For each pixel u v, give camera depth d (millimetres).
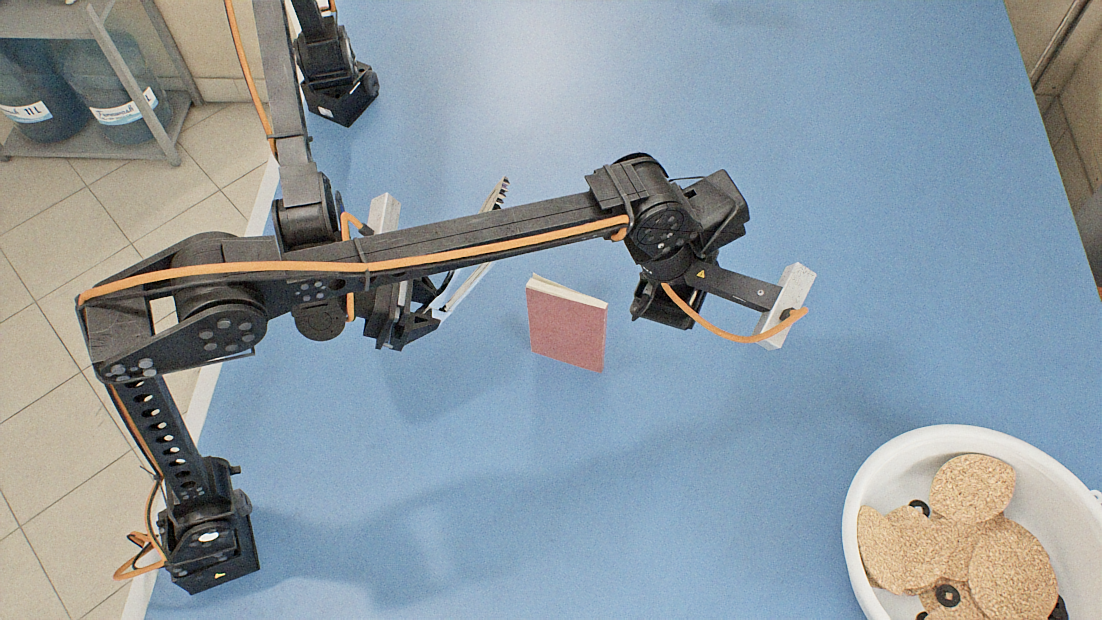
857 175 1393
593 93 1513
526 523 1103
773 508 1103
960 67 1517
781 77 1519
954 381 1190
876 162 1407
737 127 1459
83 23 2219
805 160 1414
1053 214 1338
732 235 862
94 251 2472
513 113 1494
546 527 1100
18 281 2424
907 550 1043
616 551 1080
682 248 854
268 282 674
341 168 1439
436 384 1215
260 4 968
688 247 871
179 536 948
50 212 2556
